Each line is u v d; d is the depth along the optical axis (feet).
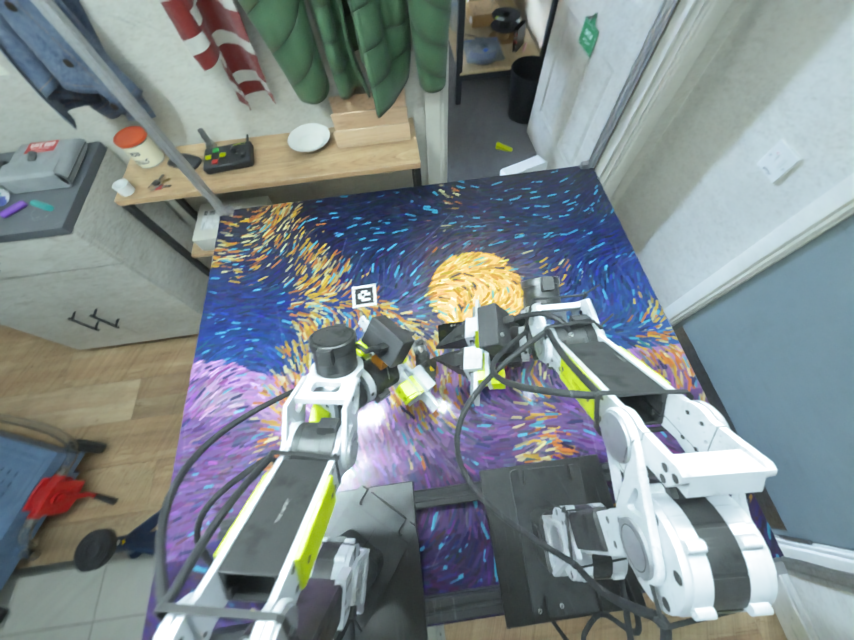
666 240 4.696
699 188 4.057
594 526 1.124
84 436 4.916
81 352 5.508
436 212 3.114
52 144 3.268
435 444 2.237
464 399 2.359
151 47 2.926
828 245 2.881
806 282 3.081
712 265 4.024
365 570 1.609
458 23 6.482
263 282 2.850
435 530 2.025
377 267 2.872
